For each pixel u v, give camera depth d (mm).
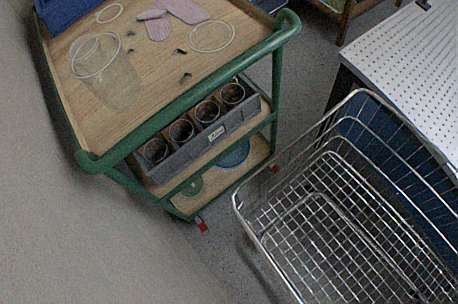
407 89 701
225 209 1359
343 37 1547
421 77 711
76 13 685
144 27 650
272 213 1331
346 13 1360
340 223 1278
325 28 1696
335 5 1506
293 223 1304
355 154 1387
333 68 1578
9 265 211
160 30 635
